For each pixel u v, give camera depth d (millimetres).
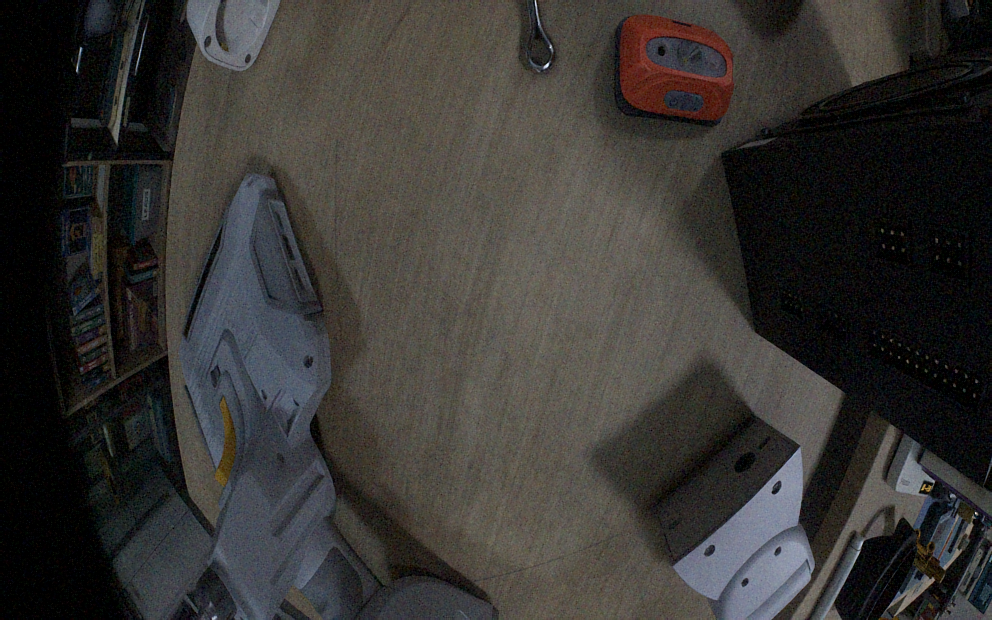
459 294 158
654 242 172
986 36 165
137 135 372
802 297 133
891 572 157
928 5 194
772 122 178
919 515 230
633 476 183
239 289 102
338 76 135
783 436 158
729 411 190
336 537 117
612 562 188
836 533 186
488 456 167
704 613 212
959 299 53
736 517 138
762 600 139
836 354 116
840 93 159
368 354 151
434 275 155
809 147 106
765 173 139
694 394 184
